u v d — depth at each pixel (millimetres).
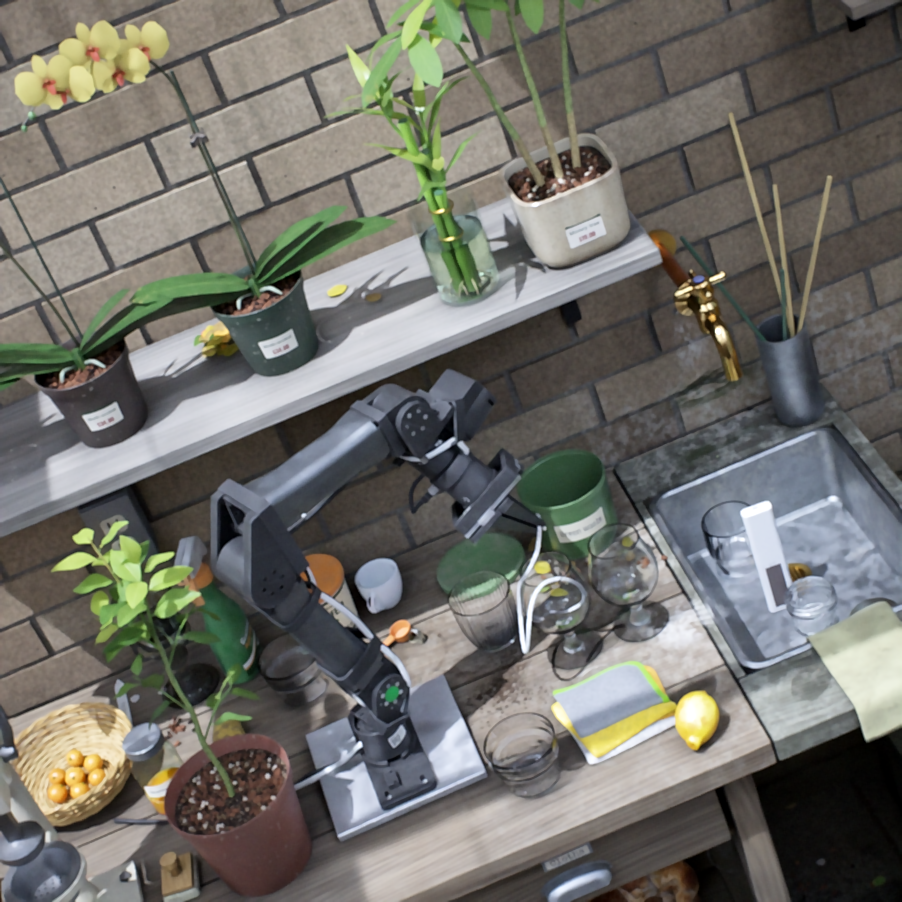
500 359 2661
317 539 2747
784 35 2505
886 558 2602
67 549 2652
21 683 2753
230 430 2295
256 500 2134
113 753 2598
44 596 2684
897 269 2747
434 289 2395
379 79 2147
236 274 2370
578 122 2498
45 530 2627
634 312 2677
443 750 2397
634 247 2326
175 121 2364
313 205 2470
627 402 2751
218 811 2277
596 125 2514
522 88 2454
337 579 2599
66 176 2367
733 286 2691
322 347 2369
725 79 2517
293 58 2357
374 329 2365
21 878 2262
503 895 2330
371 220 2324
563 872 2334
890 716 2271
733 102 2538
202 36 2315
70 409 2301
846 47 2535
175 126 2374
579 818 2257
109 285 2457
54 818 2476
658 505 2670
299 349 2334
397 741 2379
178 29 2303
